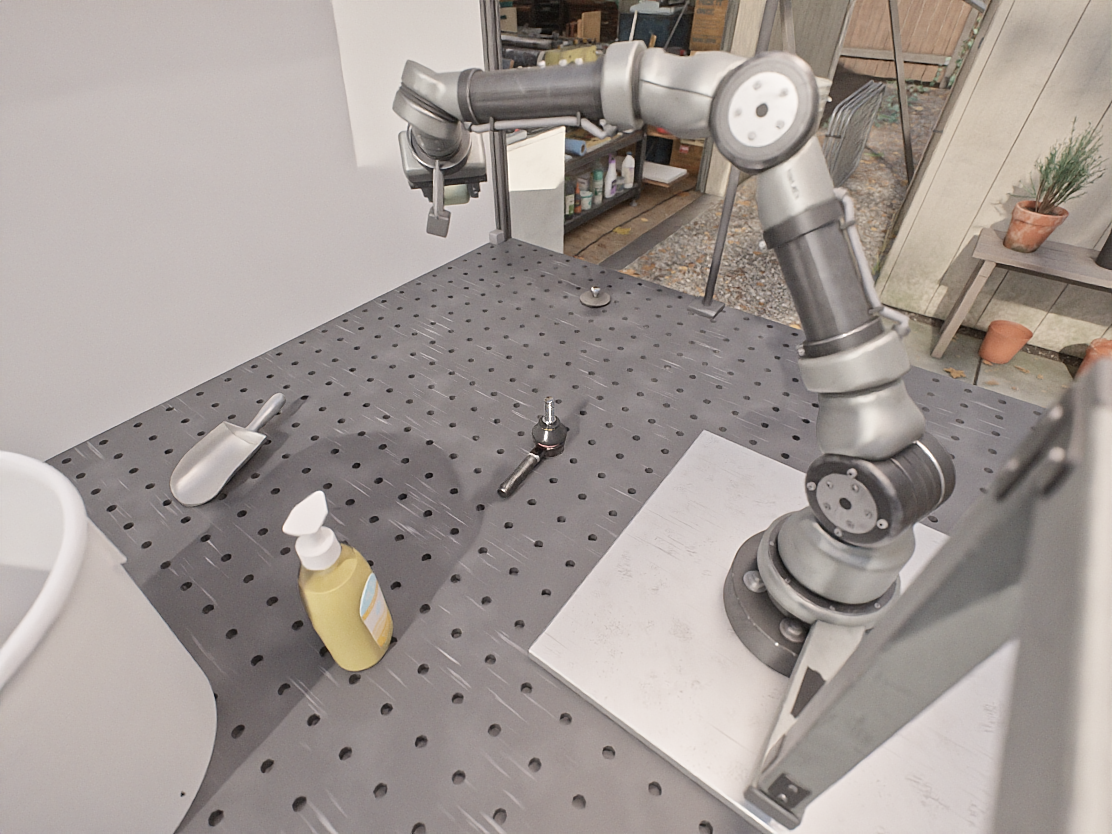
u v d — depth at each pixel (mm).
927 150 3059
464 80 472
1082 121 2007
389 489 762
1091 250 2113
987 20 2649
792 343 1046
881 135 5184
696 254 3183
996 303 2473
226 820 474
